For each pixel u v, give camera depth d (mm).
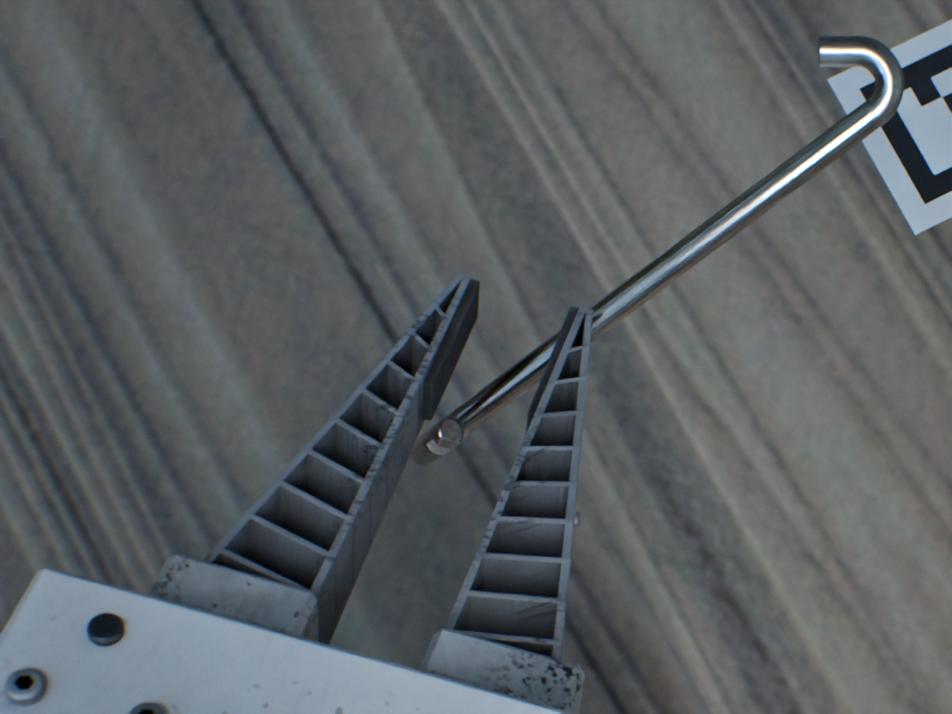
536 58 657
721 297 636
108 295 637
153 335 633
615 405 627
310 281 638
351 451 416
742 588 612
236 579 378
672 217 643
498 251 640
